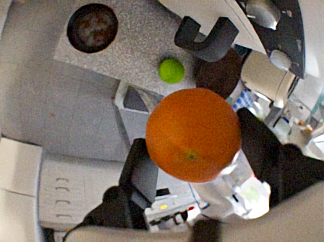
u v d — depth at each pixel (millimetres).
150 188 78
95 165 1546
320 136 346
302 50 71
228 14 120
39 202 705
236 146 63
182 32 205
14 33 437
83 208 957
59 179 1037
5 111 706
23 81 713
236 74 366
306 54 73
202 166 64
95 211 57
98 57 229
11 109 745
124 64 261
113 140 1562
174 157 68
